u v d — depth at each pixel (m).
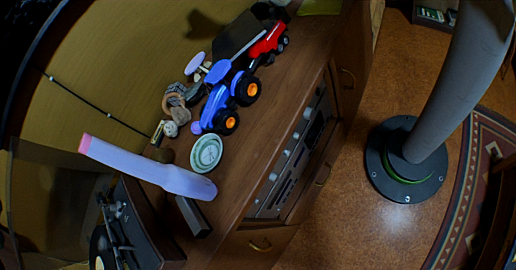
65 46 0.268
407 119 0.866
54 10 0.166
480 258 0.251
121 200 0.393
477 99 0.221
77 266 0.378
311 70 0.385
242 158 0.367
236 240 0.371
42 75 0.234
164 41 0.514
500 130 0.460
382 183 0.812
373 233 0.755
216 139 0.402
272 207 0.559
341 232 0.840
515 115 0.357
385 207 0.784
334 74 0.506
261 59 0.481
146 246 0.282
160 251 0.272
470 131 0.628
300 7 0.511
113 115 0.465
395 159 0.751
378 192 0.839
